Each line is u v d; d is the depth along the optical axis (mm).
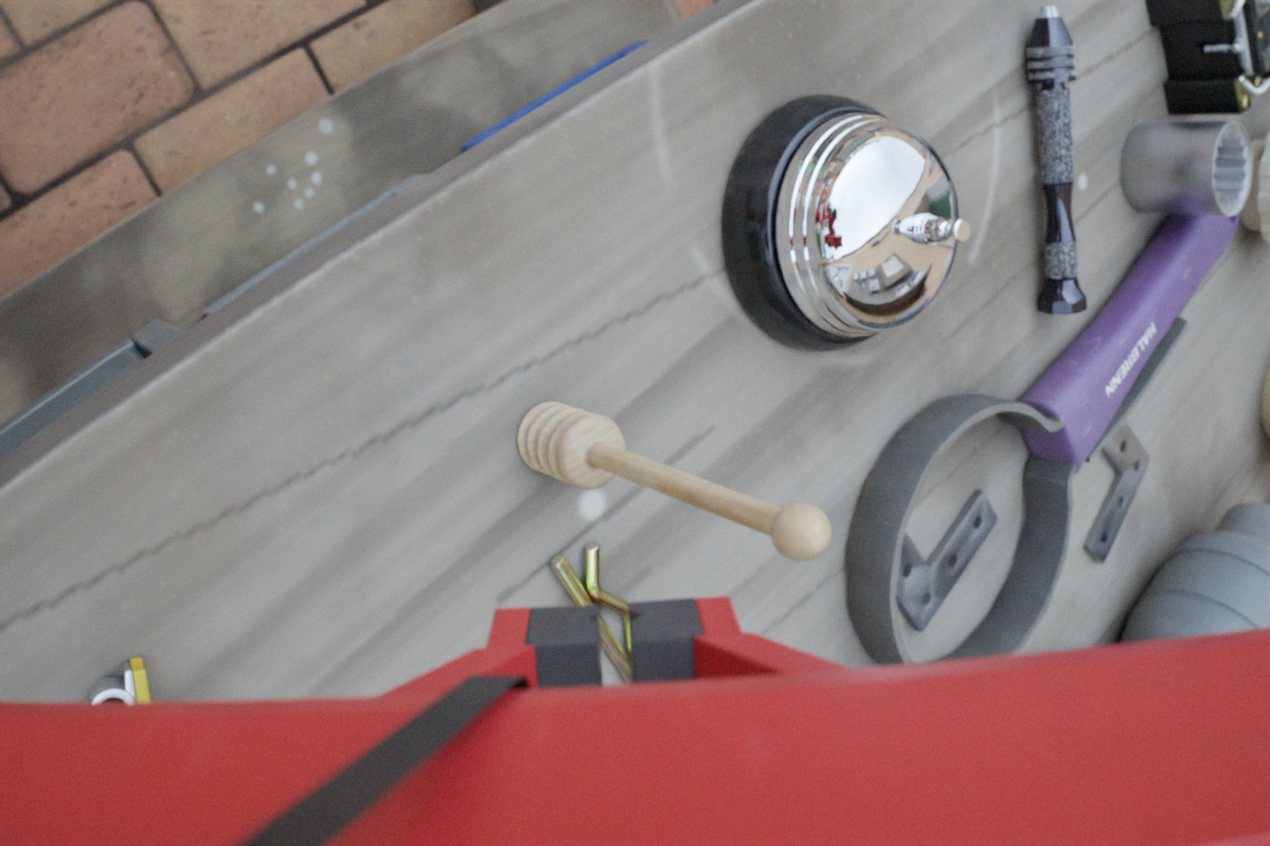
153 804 80
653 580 334
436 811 79
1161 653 99
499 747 89
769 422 352
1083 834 71
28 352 687
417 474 280
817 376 362
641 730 91
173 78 978
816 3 333
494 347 287
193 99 995
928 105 372
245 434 251
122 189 970
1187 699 89
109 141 954
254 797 81
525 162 283
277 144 766
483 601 299
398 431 275
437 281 274
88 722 93
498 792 81
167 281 736
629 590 329
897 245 310
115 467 234
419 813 79
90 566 234
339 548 271
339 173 798
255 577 258
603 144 296
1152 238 481
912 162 311
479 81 853
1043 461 437
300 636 268
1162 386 509
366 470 271
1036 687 94
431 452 282
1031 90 407
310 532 265
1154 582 516
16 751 88
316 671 272
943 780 80
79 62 924
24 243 925
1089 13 423
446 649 294
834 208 303
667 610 144
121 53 945
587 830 76
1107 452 479
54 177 931
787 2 326
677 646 135
